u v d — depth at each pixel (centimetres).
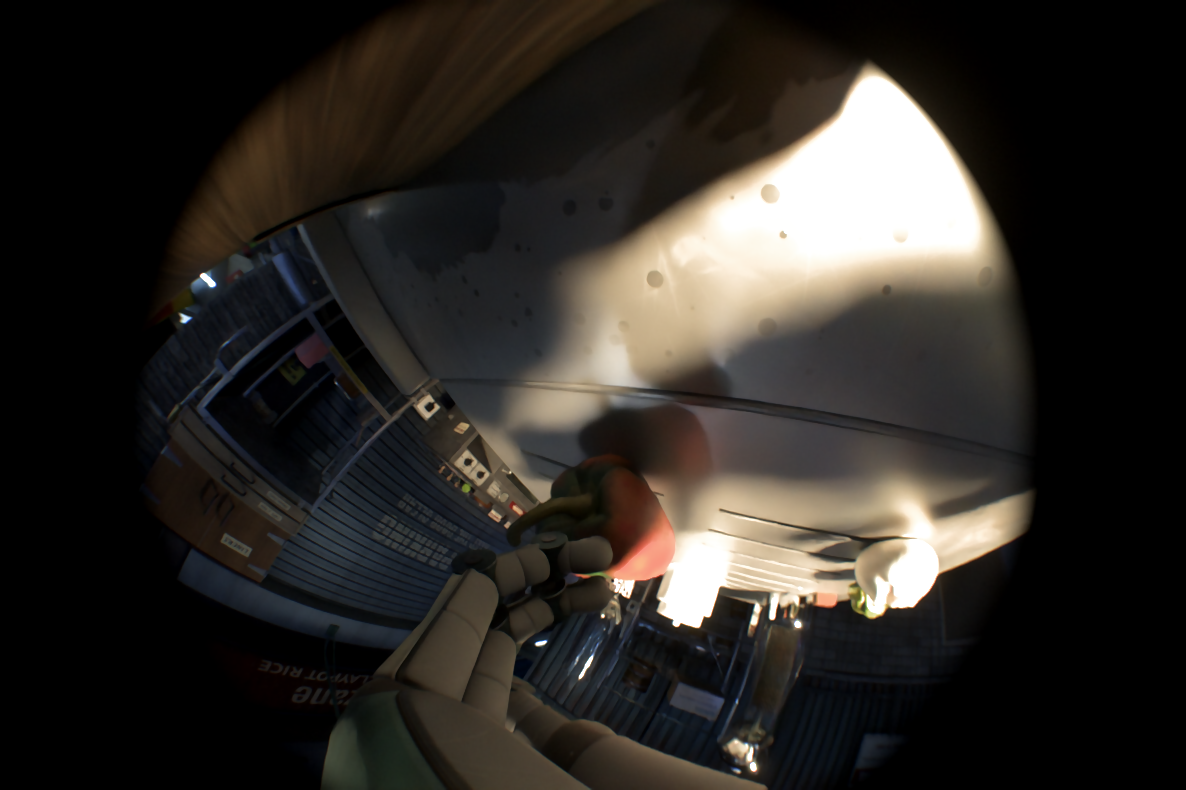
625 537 8.3
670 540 10.4
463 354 14.2
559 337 9.0
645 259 5.2
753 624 20.9
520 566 6.2
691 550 20.3
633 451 12.3
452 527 159.6
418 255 8.8
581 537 8.9
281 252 25.0
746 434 7.5
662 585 27.4
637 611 107.4
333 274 10.6
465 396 20.0
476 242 7.0
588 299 7.0
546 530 10.8
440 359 17.0
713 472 10.1
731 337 5.5
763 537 11.8
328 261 9.8
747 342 5.3
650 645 116.6
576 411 12.3
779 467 7.5
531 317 8.9
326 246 9.1
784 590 17.7
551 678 111.5
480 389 16.9
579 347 8.9
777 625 15.9
